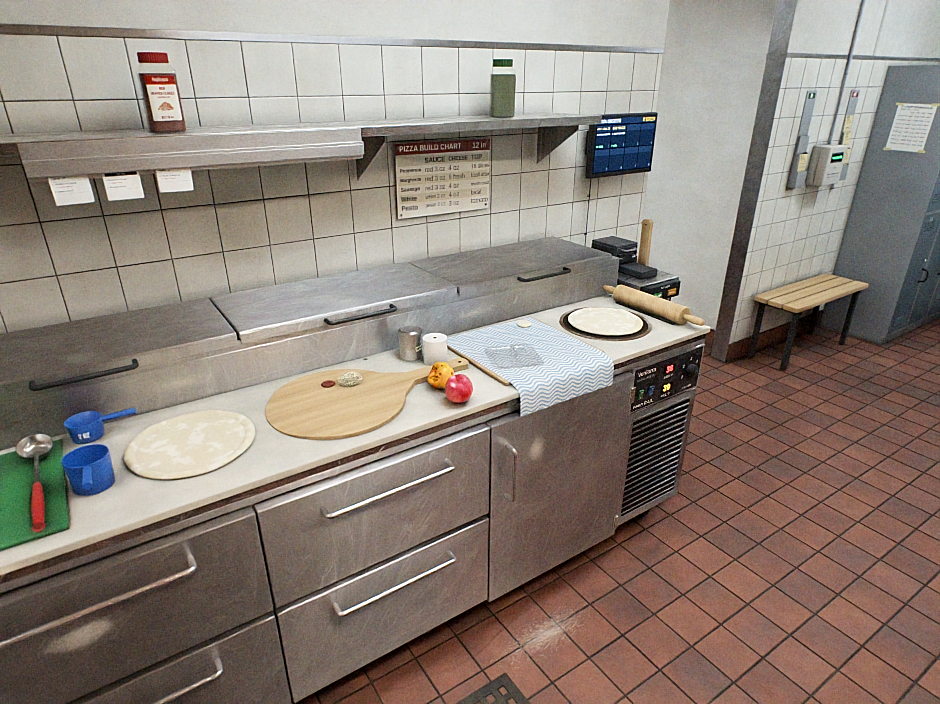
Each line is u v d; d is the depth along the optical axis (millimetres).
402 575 1682
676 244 4264
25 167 1349
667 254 4350
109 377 1518
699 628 2053
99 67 1603
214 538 1307
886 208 4004
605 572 2292
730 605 2142
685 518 2567
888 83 3829
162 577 1270
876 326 4228
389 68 2039
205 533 1290
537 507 1922
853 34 3477
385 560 1648
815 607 2133
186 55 1703
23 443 1387
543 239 2611
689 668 1913
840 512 2603
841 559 2346
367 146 1970
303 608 1521
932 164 3736
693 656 1953
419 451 1563
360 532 1537
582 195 2739
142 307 1871
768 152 3421
